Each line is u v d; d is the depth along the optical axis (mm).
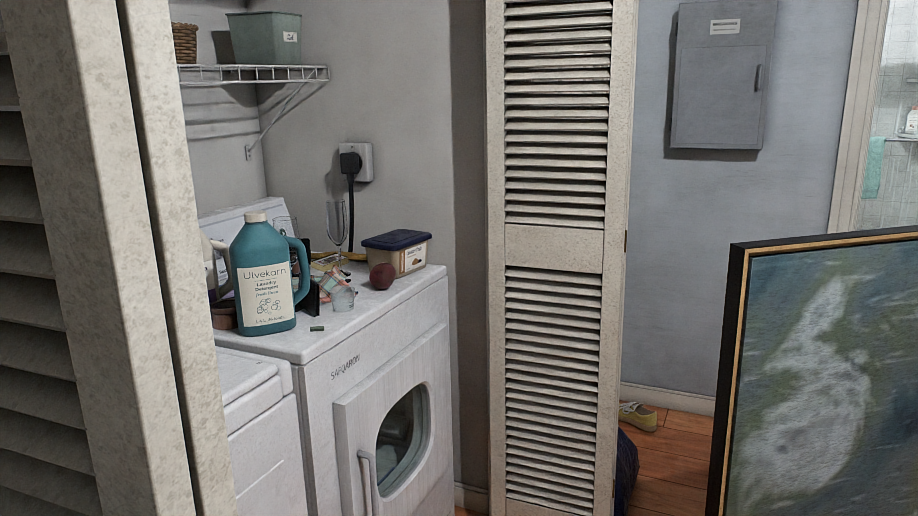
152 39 340
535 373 1880
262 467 1241
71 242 340
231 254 1367
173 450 379
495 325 1870
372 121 2027
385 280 1672
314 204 2206
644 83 2593
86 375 365
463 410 2166
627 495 2137
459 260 2024
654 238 2735
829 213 2432
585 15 1573
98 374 360
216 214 1860
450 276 2053
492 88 1691
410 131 1980
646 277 2793
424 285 1796
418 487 1799
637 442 2632
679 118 2481
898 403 1557
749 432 1457
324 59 2042
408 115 1968
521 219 1761
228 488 424
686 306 2752
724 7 2323
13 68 323
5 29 318
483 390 2112
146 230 348
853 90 2290
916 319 1501
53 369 379
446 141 1938
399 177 2038
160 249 361
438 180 1983
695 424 2756
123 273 337
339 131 2088
